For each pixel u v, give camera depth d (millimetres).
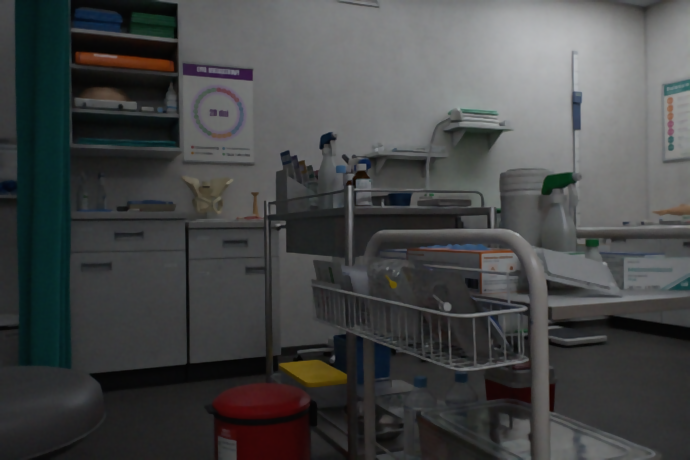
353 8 4053
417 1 4243
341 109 4014
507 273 899
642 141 5062
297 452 1517
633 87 5028
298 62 3901
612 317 4918
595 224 4856
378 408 1841
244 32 3766
